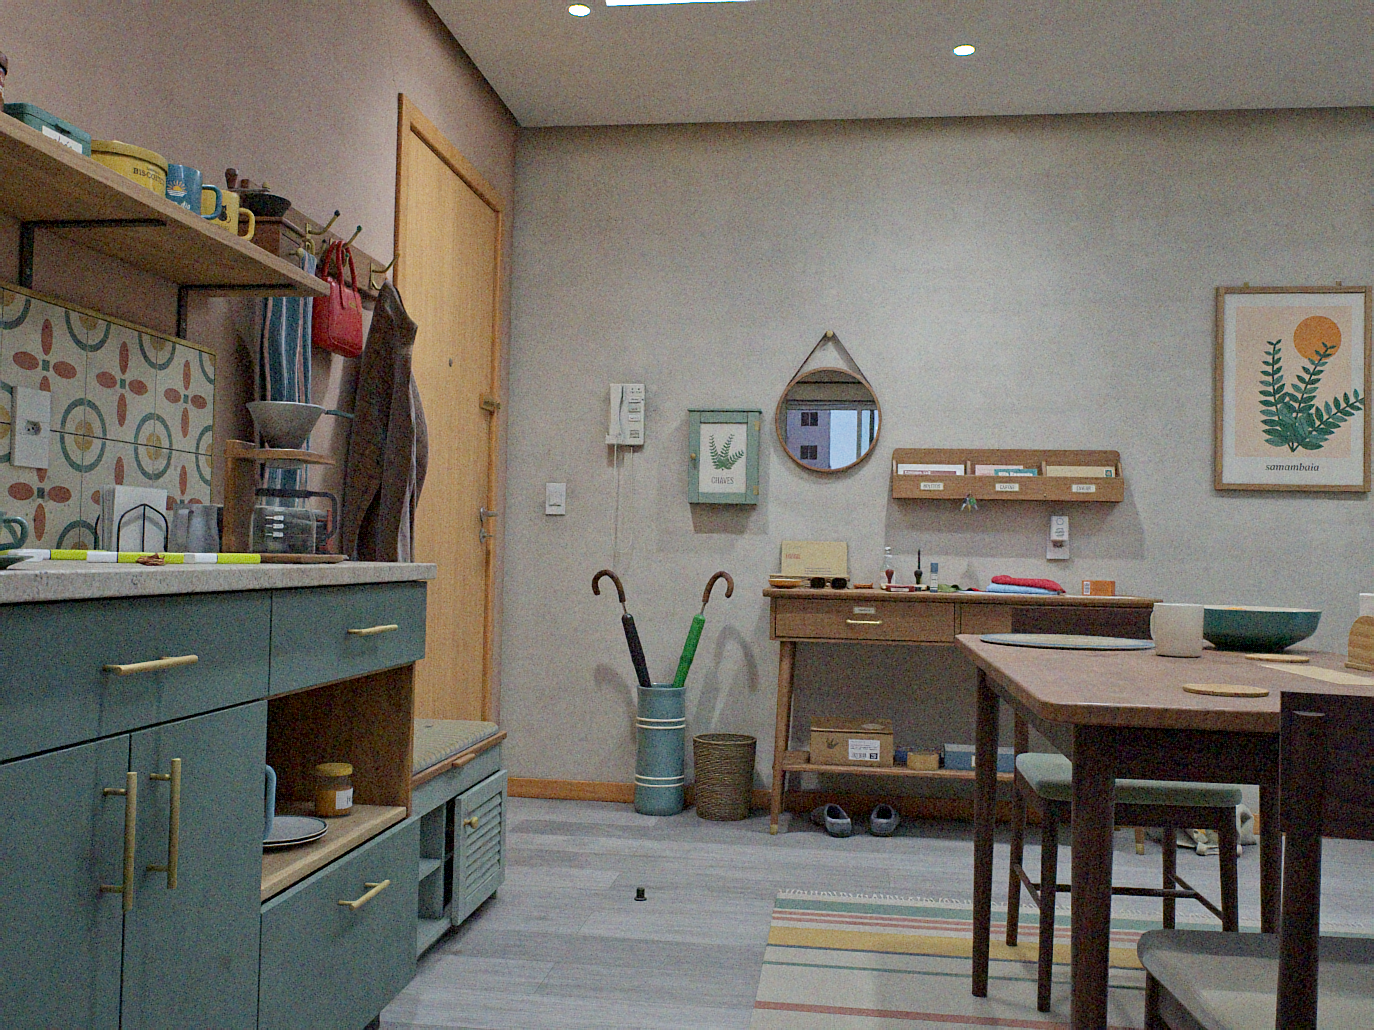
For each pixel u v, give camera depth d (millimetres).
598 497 4348
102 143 1701
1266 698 1446
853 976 2556
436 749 2647
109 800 1295
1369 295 4006
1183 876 3451
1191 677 1693
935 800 4146
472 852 2839
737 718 4256
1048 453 4134
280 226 2163
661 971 2571
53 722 1201
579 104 4160
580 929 2843
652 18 3476
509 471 4395
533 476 4382
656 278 4346
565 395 4376
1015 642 2218
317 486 2831
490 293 4164
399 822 2242
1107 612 2806
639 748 4122
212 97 2336
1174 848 2731
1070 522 4128
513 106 4193
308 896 1784
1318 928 1040
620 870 3377
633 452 4336
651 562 4315
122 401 2048
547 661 4353
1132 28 3470
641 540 4322
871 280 4244
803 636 3839
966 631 3773
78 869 1244
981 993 2452
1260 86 3869
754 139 4316
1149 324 4115
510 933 2802
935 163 4228
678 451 4315
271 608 1655
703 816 4055
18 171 1561
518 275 4414
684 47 3671
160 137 2163
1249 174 4088
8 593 1110
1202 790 2352
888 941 2794
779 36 3578
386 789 2248
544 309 4397
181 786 1435
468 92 3880
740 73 3860
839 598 3819
